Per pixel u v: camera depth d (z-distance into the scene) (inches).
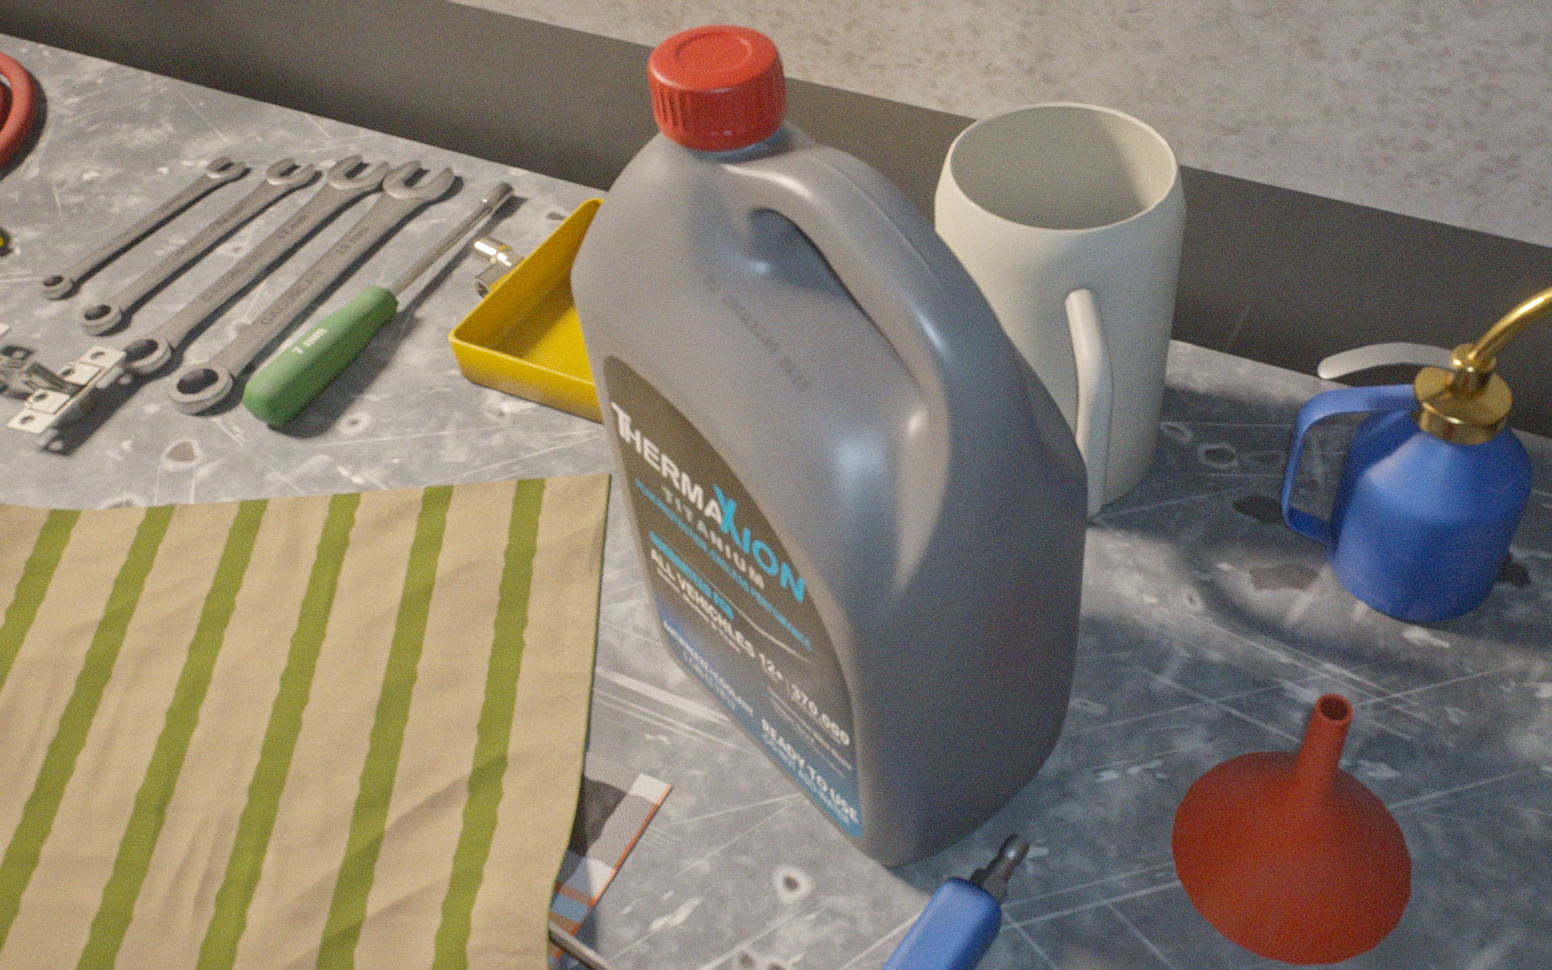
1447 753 24.00
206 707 24.98
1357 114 27.12
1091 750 24.16
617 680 25.33
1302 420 24.58
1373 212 28.36
